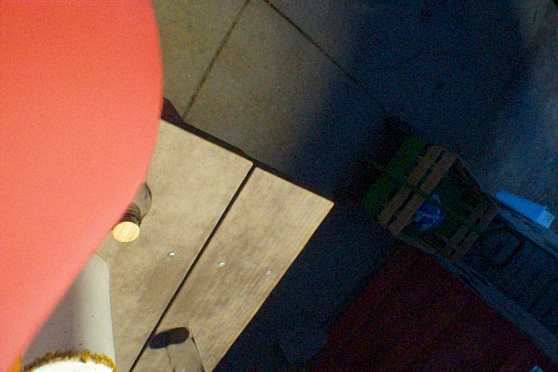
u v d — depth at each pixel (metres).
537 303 1.394
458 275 1.736
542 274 1.417
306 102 1.233
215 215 0.324
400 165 1.263
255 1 0.943
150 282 0.332
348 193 1.625
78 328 0.203
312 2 1.023
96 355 0.196
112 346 0.223
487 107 1.849
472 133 1.918
